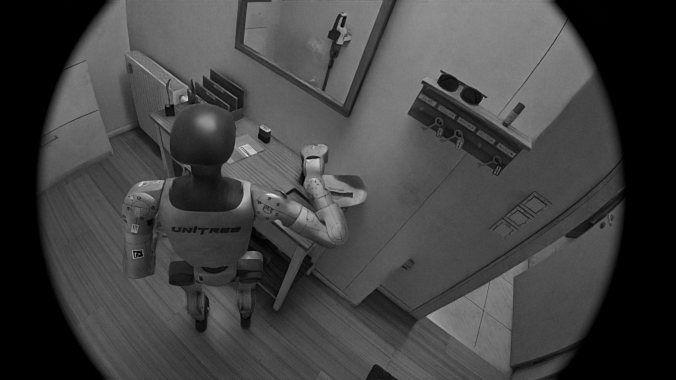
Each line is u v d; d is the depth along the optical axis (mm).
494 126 617
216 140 412
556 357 1310
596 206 767
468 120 699
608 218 1403
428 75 713
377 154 948
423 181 898
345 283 1544
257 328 1380
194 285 937
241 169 1024
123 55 1620
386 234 1135
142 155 1900
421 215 977
